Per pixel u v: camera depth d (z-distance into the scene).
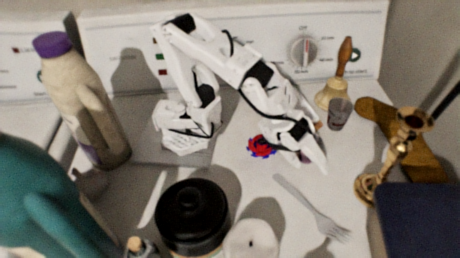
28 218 0.256
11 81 0.652
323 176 0.511
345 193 0.486
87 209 0.324
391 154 0.403
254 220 0.378
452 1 0.594
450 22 0.597
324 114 0.622
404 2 0.733
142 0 0.744
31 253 0.287
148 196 0.493
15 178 0.252
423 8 0.667
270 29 0.636
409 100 0.751
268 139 0.436
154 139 0.571
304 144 0.392
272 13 0.622
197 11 0.609
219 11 0.612
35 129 0.608
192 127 0.535
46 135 0.595
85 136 0.458
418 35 0.691
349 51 0.547
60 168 0.291
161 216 0.383
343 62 0.566
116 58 0.644
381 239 0.366
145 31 0.622
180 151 0.531
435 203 0.352
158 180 0.516
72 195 0.296
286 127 0.381
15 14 0.623
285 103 0.387
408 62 0.741
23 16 0.617
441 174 0.495
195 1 0.637
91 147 0.478
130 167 0.538
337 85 0.601
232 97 0.672
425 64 0.675
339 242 0.428
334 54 0.668
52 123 0.620
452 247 0.315
